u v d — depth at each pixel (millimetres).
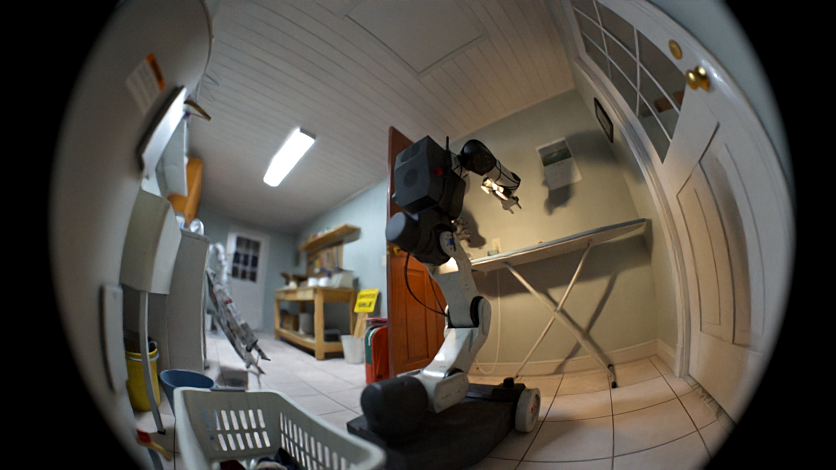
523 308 1551
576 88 1594
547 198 1647
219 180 2644
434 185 892
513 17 1120
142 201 372
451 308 961
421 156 933
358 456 312
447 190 932
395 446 426
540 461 385
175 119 332
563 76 1550
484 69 1595
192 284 837
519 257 1363
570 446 404
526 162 1834
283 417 479
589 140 1485
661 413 281
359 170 2890
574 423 542
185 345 675
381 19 1162
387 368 1422
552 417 657
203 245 953
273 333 3799
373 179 3116
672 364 509
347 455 323
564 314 1341
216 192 2930
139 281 325
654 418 285
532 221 1687
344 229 3111
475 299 937
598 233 1012
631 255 1124
